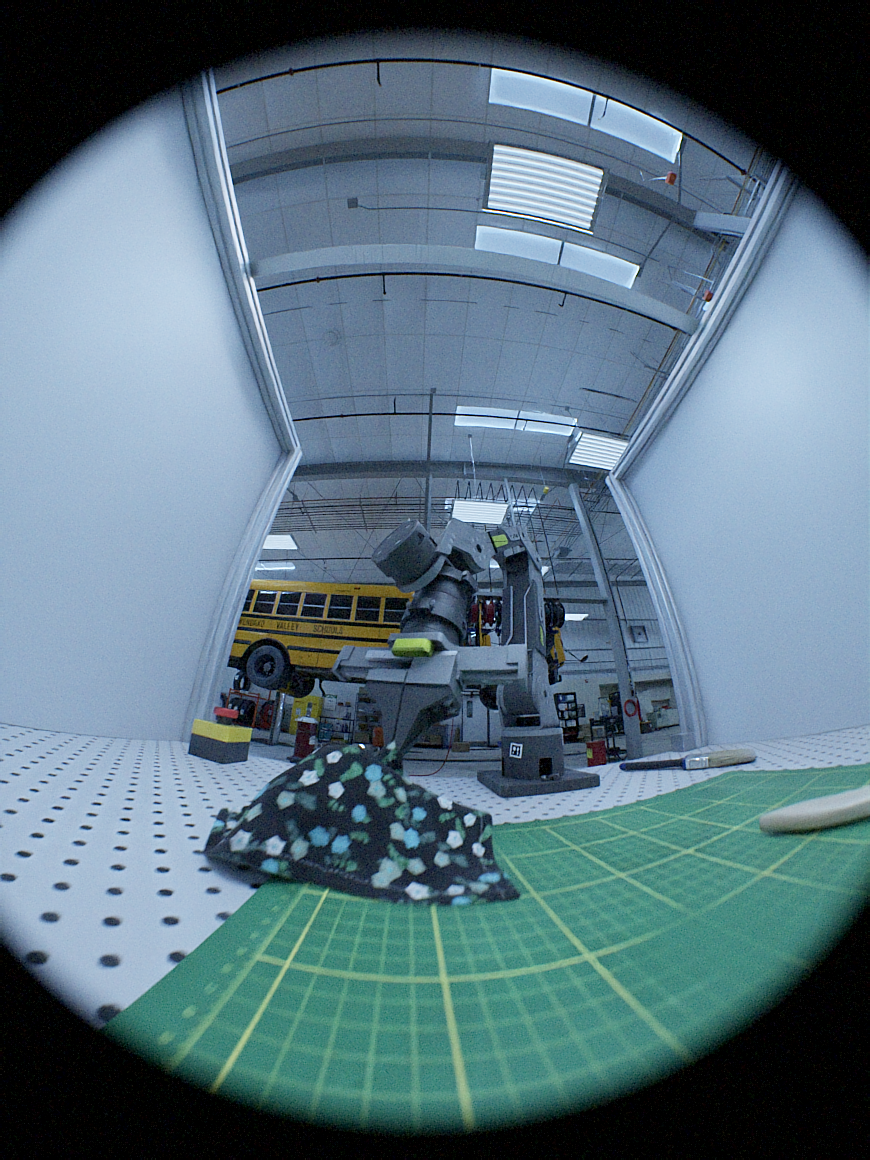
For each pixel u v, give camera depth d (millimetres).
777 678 285
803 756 150
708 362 387
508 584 527
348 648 292
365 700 10931
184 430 367
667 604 551
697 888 60
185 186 157
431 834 136
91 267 121
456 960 54
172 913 50
